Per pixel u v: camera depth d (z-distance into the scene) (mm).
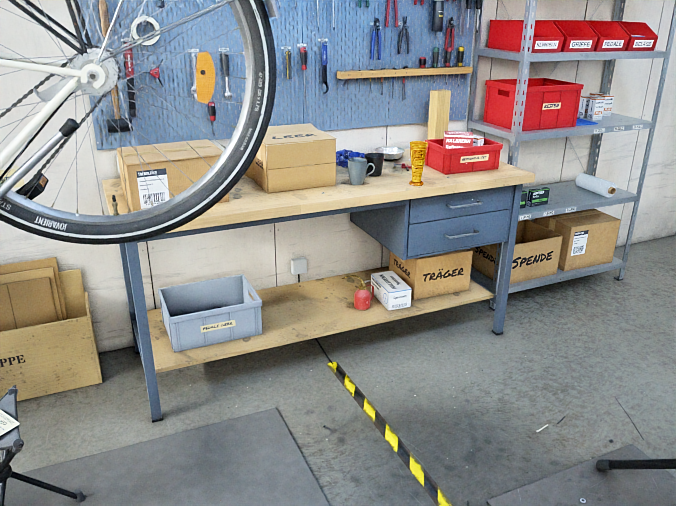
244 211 2184
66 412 2445
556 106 3000
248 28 1071
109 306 2793
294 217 2327
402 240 2600
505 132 2967
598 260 3562
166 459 2193
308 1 2632
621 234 4128
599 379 2695
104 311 2792
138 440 2297
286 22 2627
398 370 2753
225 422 2391
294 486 2079
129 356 2837
